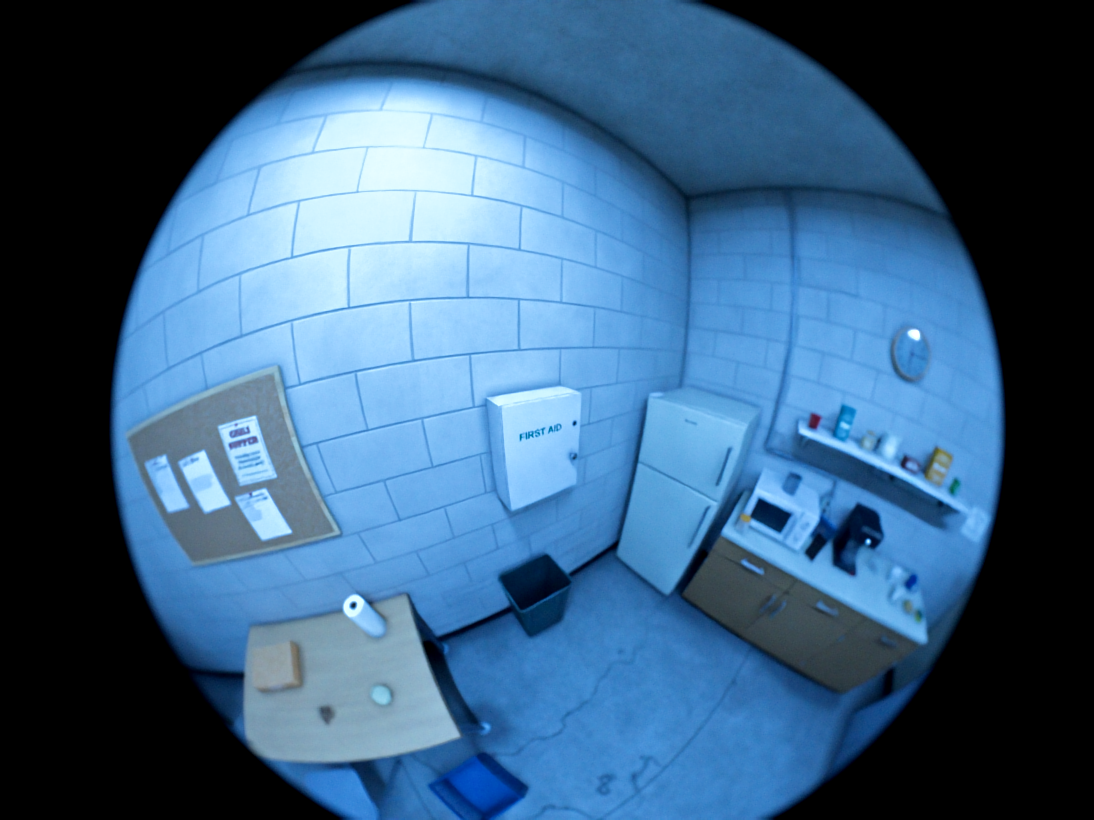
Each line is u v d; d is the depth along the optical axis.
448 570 1.019
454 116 0.343
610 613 1.457
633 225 1.010
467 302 0.720
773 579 0.849
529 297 0.848
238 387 0.291
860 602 0.351
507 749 0.504
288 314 0.366
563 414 0.946
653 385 1.565
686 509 1.304
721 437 1.058
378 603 0.782
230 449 0.292
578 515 1.518
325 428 0.546
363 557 0.720
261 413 0.368
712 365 1.548
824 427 0.922
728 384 1.475
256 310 0.282
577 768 0.400
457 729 0.350
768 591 0.865
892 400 0.478
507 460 0.854
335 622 0.589
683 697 0.744
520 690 0.895
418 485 0.816
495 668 1.025
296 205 0.228
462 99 0.302
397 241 0.500
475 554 1.095
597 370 1.193
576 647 1.206
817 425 0.874
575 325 1.022
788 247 0.798
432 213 0.520
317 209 0.285
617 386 1.329
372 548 0.741
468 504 0.983
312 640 0.441
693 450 1.212
